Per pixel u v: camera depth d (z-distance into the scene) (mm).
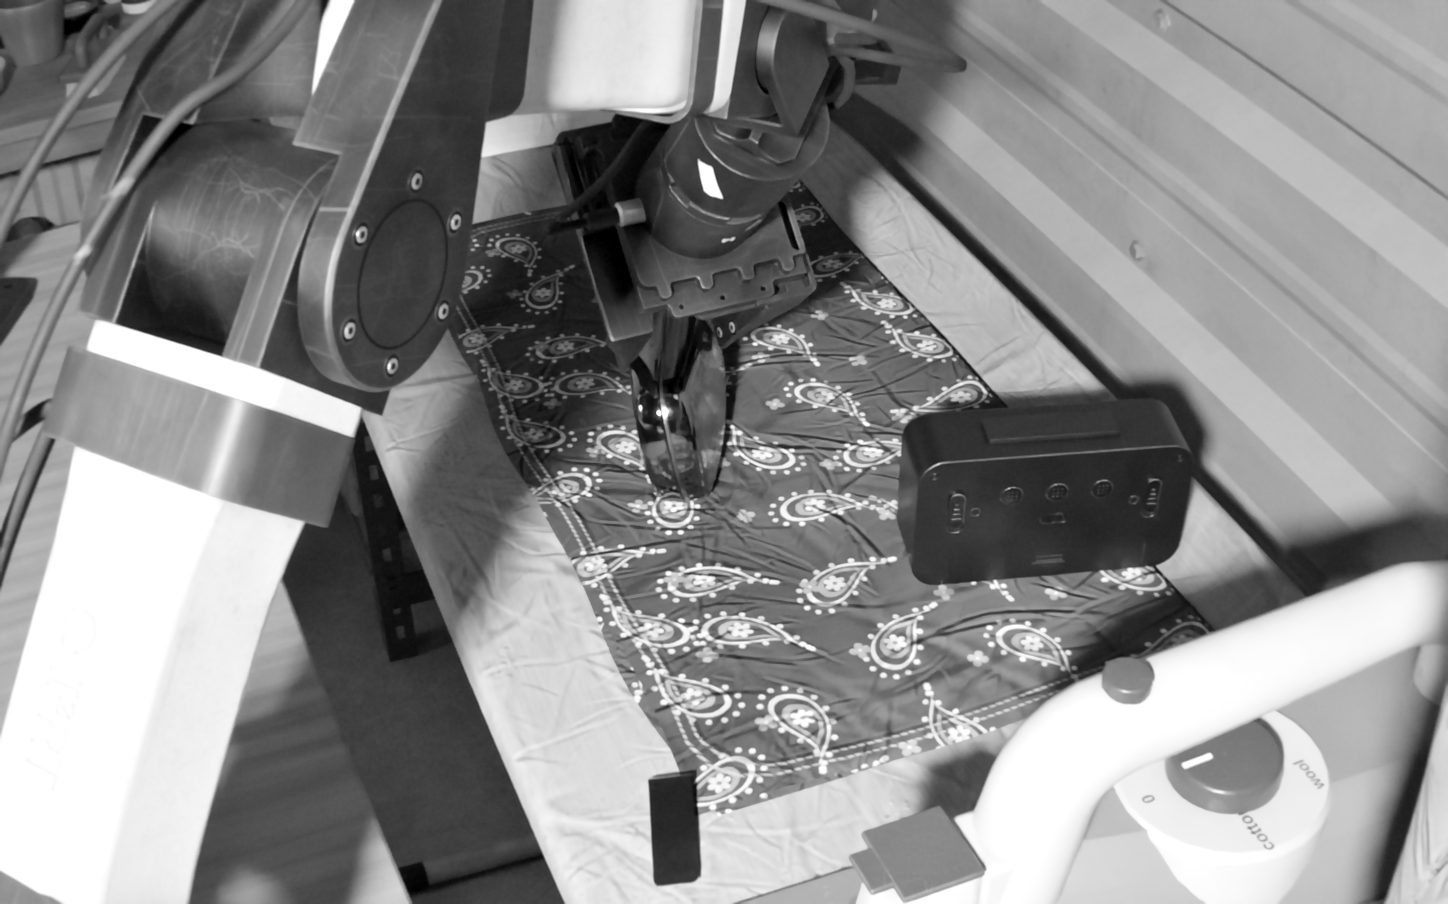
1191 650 586
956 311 1033
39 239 1107
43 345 447
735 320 886
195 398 442
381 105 437
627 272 826
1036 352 999
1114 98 1015
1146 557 843
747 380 976
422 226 462
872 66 913
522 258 1086
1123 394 1088
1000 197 1183
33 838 439
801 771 746
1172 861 606
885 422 944
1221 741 626
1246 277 934
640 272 803
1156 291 1057
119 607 441
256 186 445
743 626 819
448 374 989
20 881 438
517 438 937
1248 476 978
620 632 816
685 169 738
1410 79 762
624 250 811
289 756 740
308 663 786
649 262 805
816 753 754
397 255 455
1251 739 626
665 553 861
